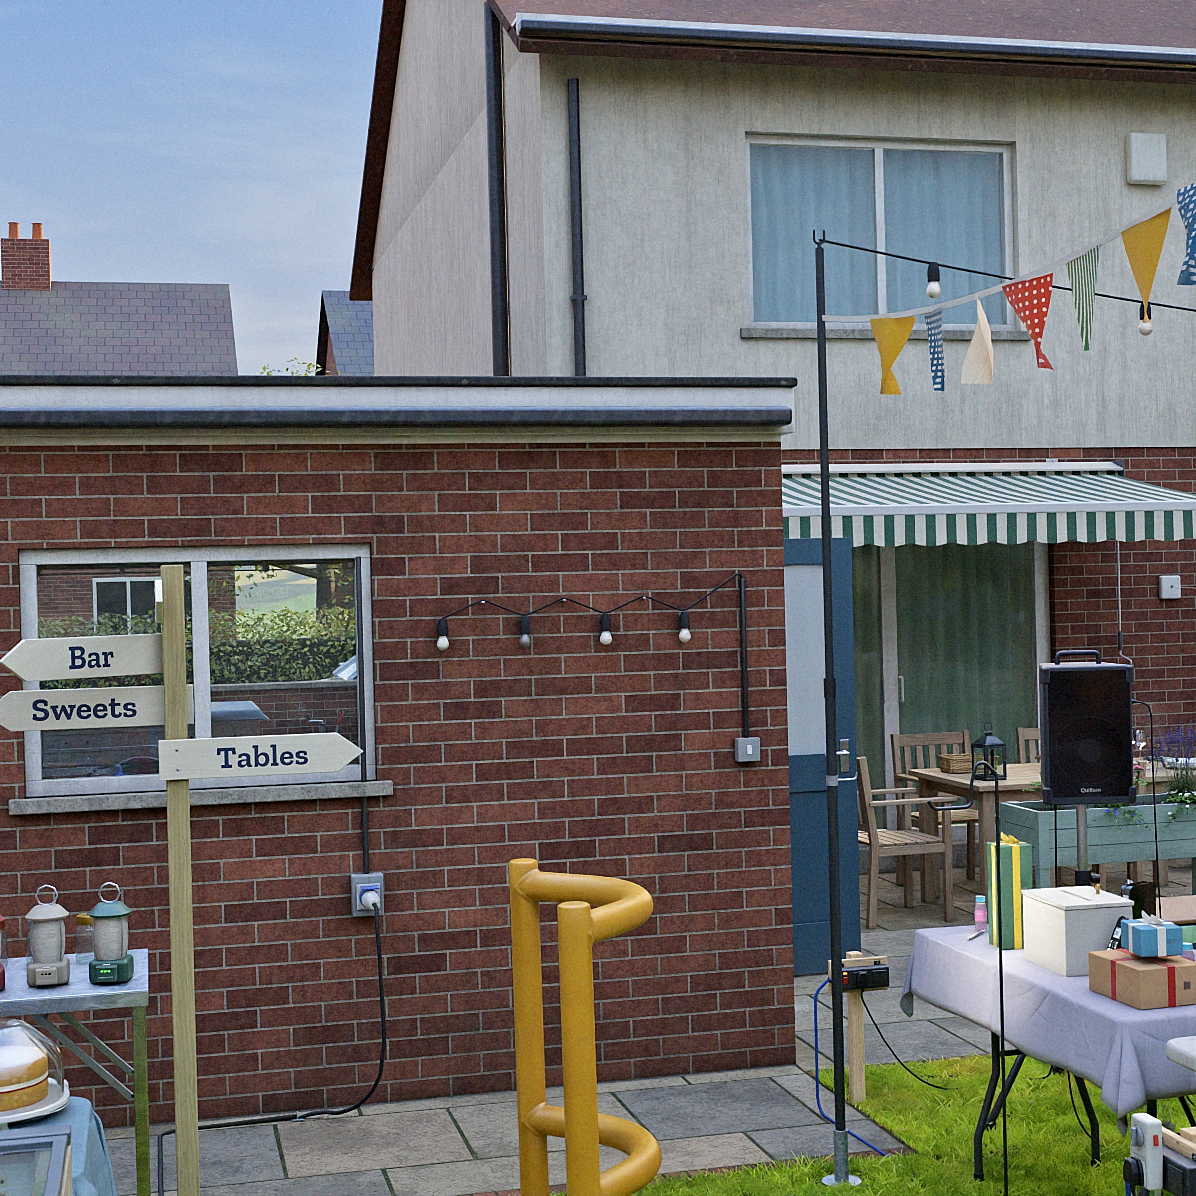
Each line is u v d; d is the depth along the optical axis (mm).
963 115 11328
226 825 6328
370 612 6479
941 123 11292
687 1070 6736
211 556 6344
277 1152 5931
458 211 13499
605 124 10768
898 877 10734
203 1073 6310
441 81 14095
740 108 10972
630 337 10807
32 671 3879
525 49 10300
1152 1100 4603
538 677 6598
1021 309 4221
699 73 10909
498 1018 6563
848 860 8411
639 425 6553
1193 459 11735
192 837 6300
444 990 6515
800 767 8345
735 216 10965
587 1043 4285
